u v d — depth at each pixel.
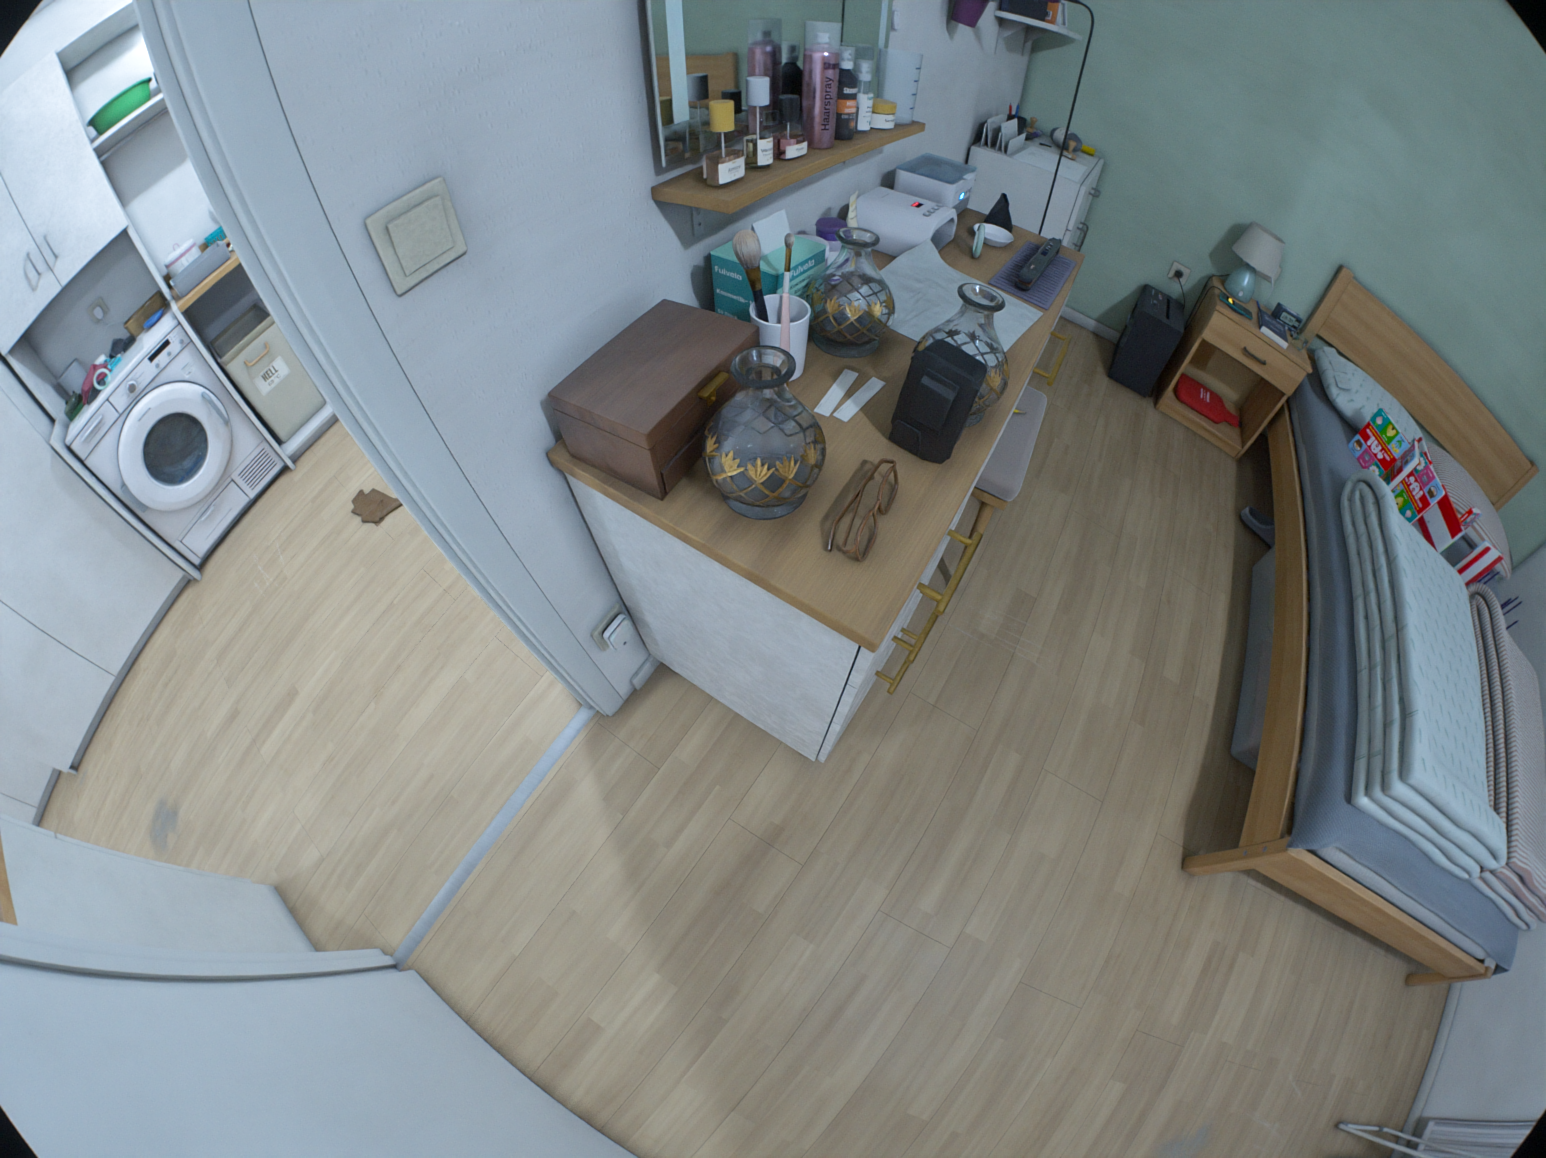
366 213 0.292
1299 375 1.282
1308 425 1.253
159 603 1.260
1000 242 0.928
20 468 0.536
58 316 0.630
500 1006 0.874
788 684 0.792
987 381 0.581
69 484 0.754
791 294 0.689
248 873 0.927
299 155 0.212
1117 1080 0.753
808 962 0.966
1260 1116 0.581
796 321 0.669
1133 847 1.054
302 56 0.158
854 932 0.998
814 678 0.710
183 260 1.000
